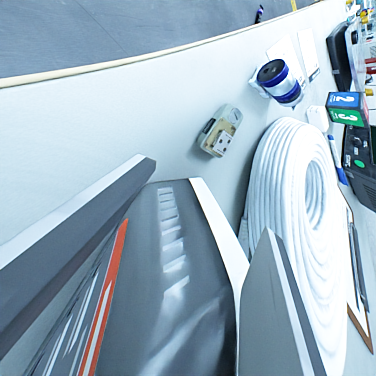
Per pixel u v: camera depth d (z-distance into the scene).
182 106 0.114
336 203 0.195
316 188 0.195
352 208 0.420
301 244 0.124
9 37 0.589
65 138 0.079
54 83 0.079
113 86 0.089
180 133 0.112
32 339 0.080
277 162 0.137
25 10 0.613
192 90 0.121
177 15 0.937
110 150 0.087
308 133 0.175
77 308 0.073
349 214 0.381
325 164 0.196
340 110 0.378
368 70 0.891
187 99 0.117
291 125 0.175
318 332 0.120
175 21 0.923
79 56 0.656
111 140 0.088
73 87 0.081
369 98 0.927
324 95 0.413
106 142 0.087
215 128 0.119
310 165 0.201
